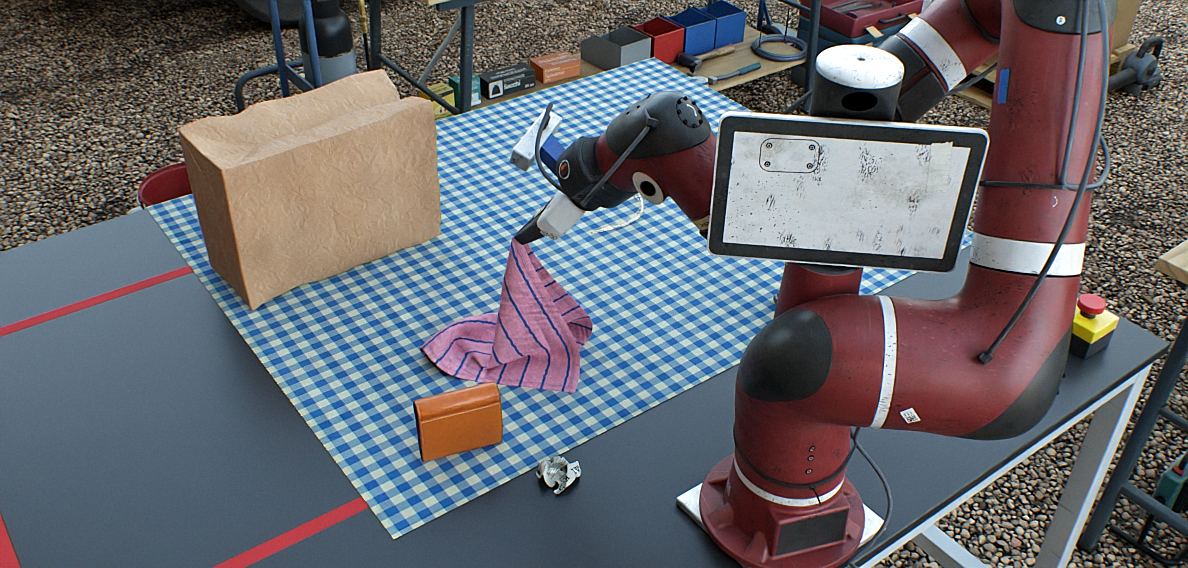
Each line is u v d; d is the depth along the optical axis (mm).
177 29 4779
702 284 1763
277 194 1605
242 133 1627
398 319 1662
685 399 1534
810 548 1287
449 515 1344
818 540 1283
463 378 1550
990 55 1180
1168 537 2541
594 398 1528
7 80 4312
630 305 1710
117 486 1366
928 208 1046
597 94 2329
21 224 3471
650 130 1180
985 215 1046
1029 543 2509
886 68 977
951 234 1061
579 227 1893
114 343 1596
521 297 1509
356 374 1554
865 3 4469
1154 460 2755
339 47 2824
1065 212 1008
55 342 1594
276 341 1610
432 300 1705
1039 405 1042
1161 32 5128
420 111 1697
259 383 1534
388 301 1699
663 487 1393
